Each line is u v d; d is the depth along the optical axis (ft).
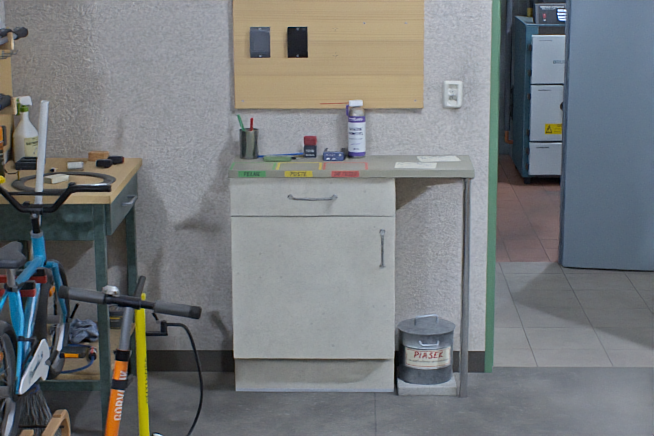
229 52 17.515
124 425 16.583
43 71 17.628
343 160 17.374
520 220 26.852
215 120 17.706
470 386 17.825
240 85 17.532
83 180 16.417
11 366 13.379
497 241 25.242
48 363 13.795
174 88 17.631
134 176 17.475
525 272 23.168
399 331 17.671
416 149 17.719
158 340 18.355
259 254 17.092
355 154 17.469
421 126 17.654
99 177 16.587
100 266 15.825
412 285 18.105
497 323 20.429
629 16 22.293
